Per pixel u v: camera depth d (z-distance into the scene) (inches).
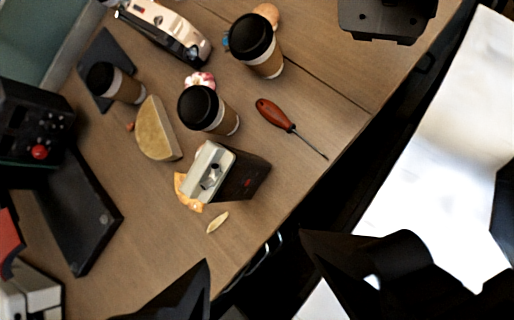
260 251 31.78
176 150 18.79
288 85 16.65
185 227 18.50
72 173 22.48
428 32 13.68
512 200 12.07
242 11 18.67
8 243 14.31
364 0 4.92
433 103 14.53
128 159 21.42
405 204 14.59
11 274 15.22
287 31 17.09
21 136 18.96
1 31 19.61
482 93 13.48
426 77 42.78
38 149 20.21
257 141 17.06
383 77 14.46
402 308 2.69
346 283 4.59
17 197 28.53
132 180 20.98
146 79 21.65
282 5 17.45
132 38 23.04
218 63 18.95
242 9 18.69
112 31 24.40
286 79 16.75
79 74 25.35
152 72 21.47
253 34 13.27
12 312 18.22
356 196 45.37
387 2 5.58
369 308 4.10
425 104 29.66
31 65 23.69
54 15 22.40
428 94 26.94
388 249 3.20
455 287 2.61
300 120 16.09
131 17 17.19
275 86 16.99
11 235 14.55
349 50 15.37
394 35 4.83
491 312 2.16
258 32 13.15
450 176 13.80
